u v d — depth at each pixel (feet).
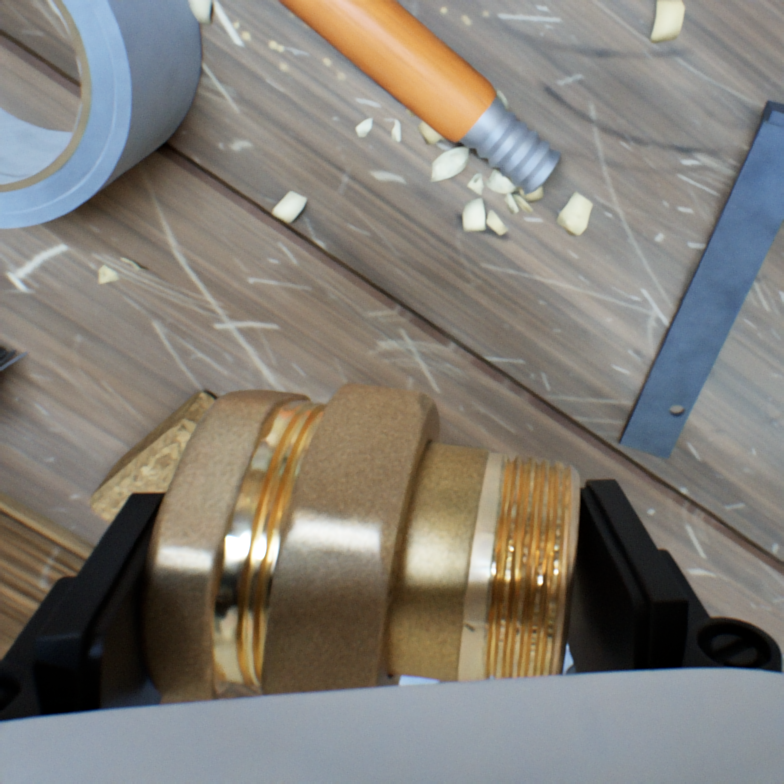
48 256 1.045
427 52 0.840
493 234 0.979
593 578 0.438
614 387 1.048
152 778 0.208
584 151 0.935
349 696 0.241
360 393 0.440
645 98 0.906
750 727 0.239
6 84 0.963
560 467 0.444
